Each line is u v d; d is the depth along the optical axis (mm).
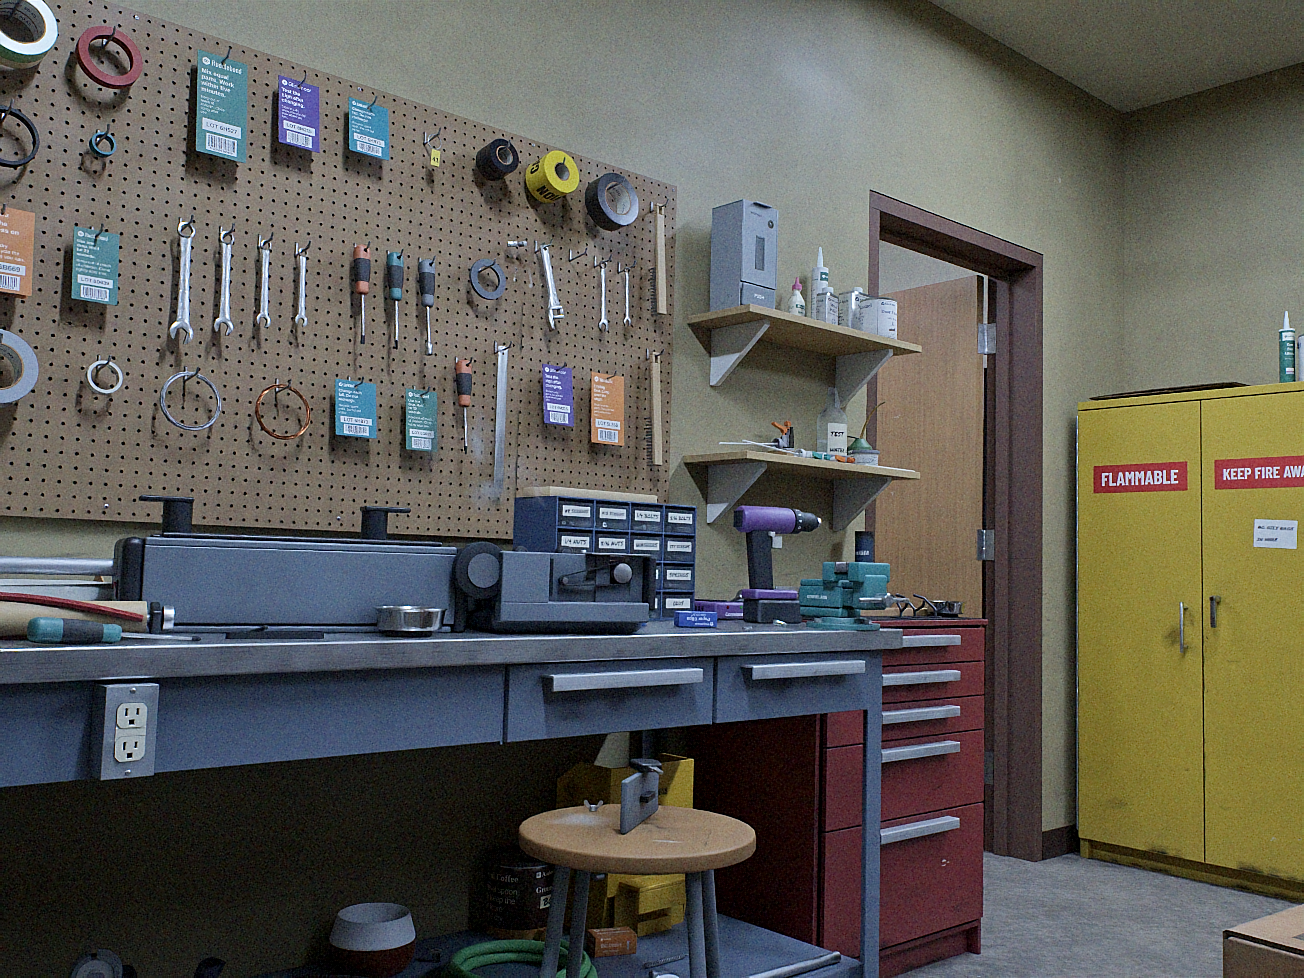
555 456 2760
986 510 4359
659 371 2936
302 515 2336
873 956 2364
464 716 1750
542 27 2815
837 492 3456
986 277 5207
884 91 3711
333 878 2376
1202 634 3936
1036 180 4305
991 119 4118
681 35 3124
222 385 2239
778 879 2747
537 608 1850
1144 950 3167
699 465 3106
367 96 2468
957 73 3988
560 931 1585
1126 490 4163
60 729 1382
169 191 2187
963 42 4019
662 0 3082
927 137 3857
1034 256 4273
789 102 3404
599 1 2938
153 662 1426
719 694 2094
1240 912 3563
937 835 2959
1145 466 4117
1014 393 4307
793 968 2292
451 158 2600
